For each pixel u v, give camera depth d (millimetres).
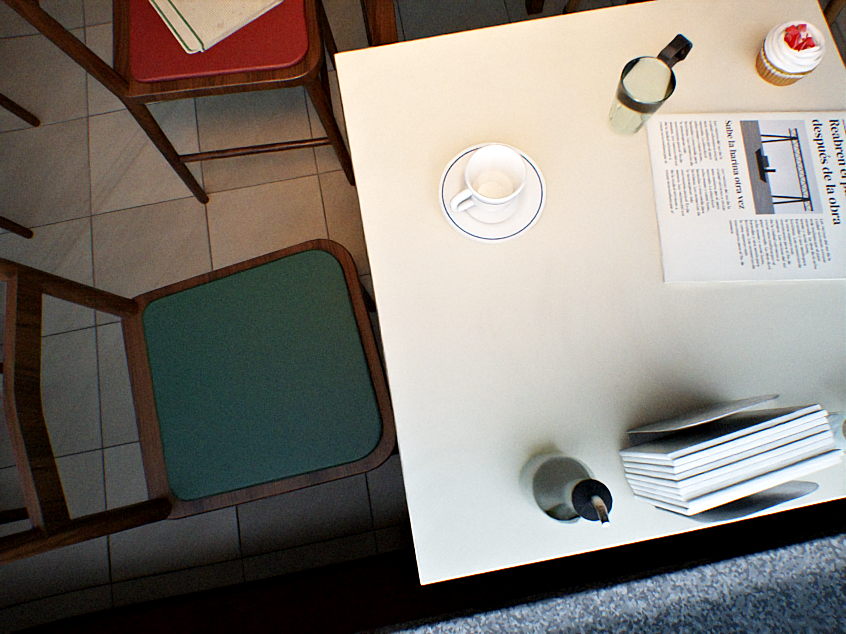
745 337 576
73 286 763
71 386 1324
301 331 872
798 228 598
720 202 606
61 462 1282
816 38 614
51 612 1206
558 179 621
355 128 639
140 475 1273
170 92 994
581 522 535
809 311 582
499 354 575
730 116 631
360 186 622
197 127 1488
